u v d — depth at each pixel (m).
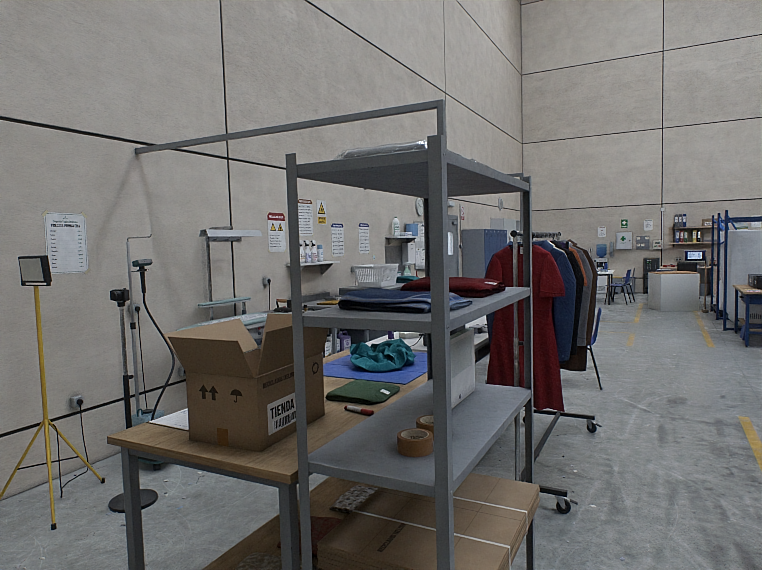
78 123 3.859
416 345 3.443
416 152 1.299
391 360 2.796
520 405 2.018
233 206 5.264
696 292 11.094
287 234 6.028
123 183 4.185
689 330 8.832
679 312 10.933
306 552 1.543
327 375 2.694
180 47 4.672
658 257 14.688
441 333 1.301
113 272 4.114
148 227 4.392
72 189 3.823
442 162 1.274
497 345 3.318
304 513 1.536
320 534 2.418
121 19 4.160
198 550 2.795
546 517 3.024
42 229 3.640
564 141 15.575
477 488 2.059
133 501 1.933
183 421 2.040
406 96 8.812
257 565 2.153
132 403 4.270
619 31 14.711
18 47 3.496
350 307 1.585
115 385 4.136
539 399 3.209
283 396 1.835
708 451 3.879
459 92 11.117
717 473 3.517
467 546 1.669
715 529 2.850
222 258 5.136
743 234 8.623
